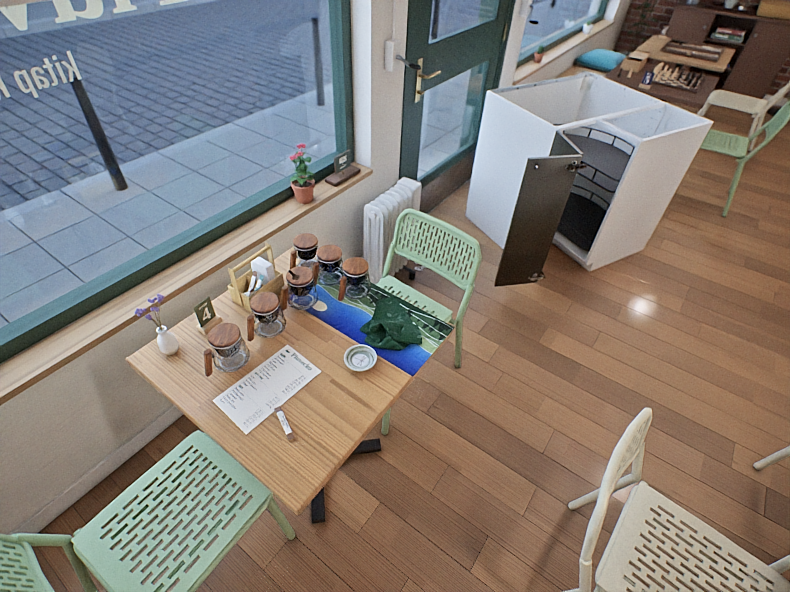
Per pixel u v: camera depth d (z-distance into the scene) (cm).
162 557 118.0
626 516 129.3
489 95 259.7
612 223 254.0
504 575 156.3
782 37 444.5
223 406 117.3
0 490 143.4
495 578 155.5
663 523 128.3
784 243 308.7
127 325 153.2
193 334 135.3
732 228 320.2
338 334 137.2
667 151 233.8
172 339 126.4
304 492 102.1
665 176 249.6
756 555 163.6
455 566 157.8
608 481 104.8
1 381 132.5
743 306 260.8
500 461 186.7
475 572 156.6
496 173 275.6
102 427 165.8
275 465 106.5
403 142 250.2
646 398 212.0
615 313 253.1
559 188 213.7
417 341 134.9
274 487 102.7
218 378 124.0
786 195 357.4
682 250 299.0
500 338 236.6
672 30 492.5
